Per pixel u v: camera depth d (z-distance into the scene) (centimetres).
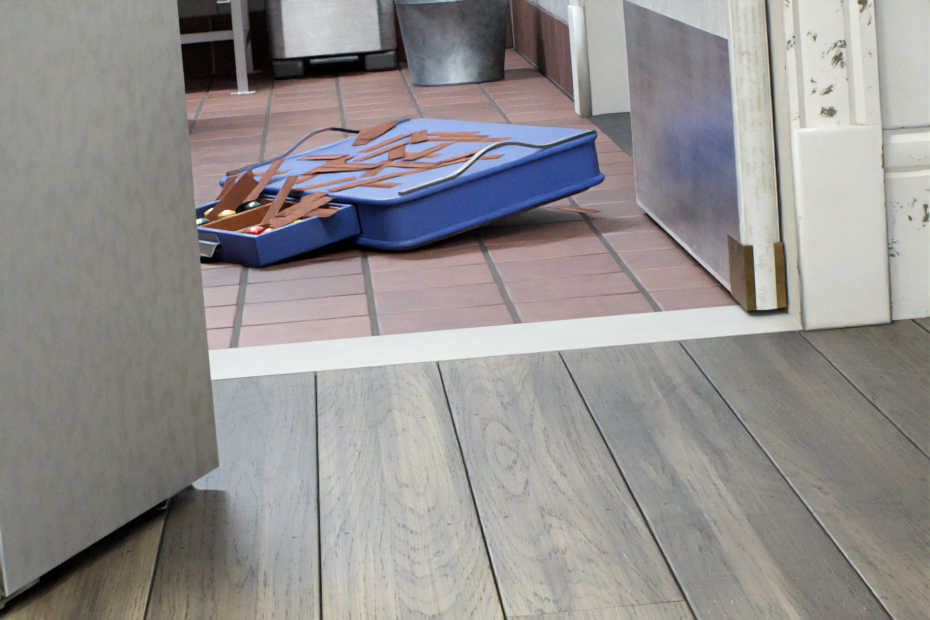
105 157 209.1
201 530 214.3
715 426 235.5
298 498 222.4
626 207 380.2
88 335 205.9
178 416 221.5
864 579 183.7
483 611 184.6
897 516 199.4
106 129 209.3
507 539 203.3
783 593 182.1
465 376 267.8
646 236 351.0
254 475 232.2
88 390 205.8
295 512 217.7
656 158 347.3
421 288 324.8
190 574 201.1
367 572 197.5
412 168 368.0
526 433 239.5
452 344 283.4
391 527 210.1
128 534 215.0
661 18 330.2
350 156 385.0
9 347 193.6
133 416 213.3
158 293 218.1
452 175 355.3
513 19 692.7
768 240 282.2
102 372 208.1
